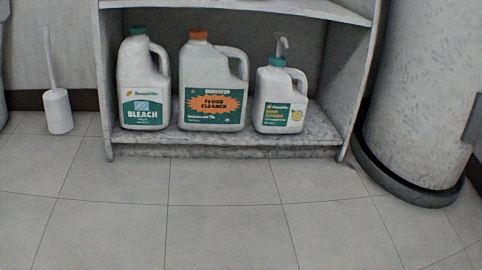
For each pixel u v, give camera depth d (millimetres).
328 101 1012
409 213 705
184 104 879
